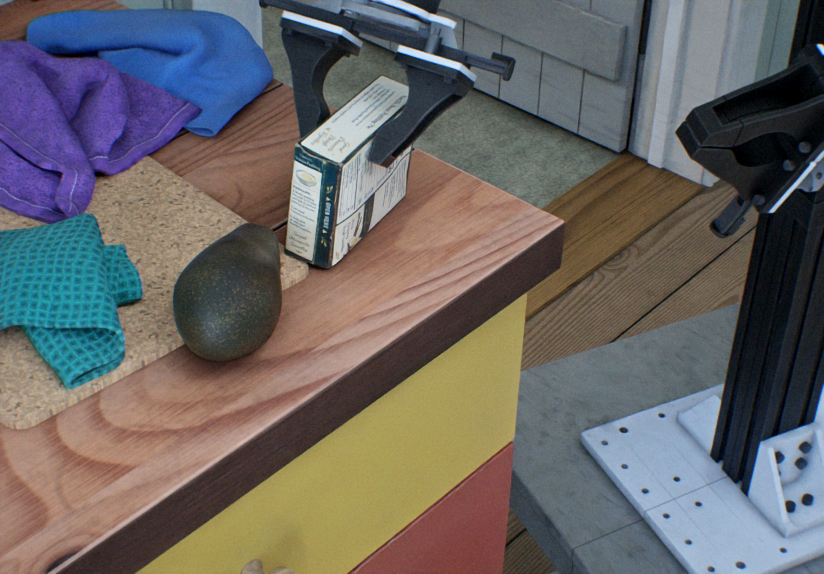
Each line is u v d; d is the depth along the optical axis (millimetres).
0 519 779
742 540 1284
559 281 2375
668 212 2541
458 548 1132
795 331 1214
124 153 1056
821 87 736
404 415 979
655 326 2296
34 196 1004
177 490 801
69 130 1034
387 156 926
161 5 1439
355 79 2902
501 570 1214
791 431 1296
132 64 1140
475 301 964
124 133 1086
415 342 928
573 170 2652
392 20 914
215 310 841
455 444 1053
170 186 1031
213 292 843
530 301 2331
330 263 955
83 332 878
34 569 751
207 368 881
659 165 2646
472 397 1042
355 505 980
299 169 921
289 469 898
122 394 861
